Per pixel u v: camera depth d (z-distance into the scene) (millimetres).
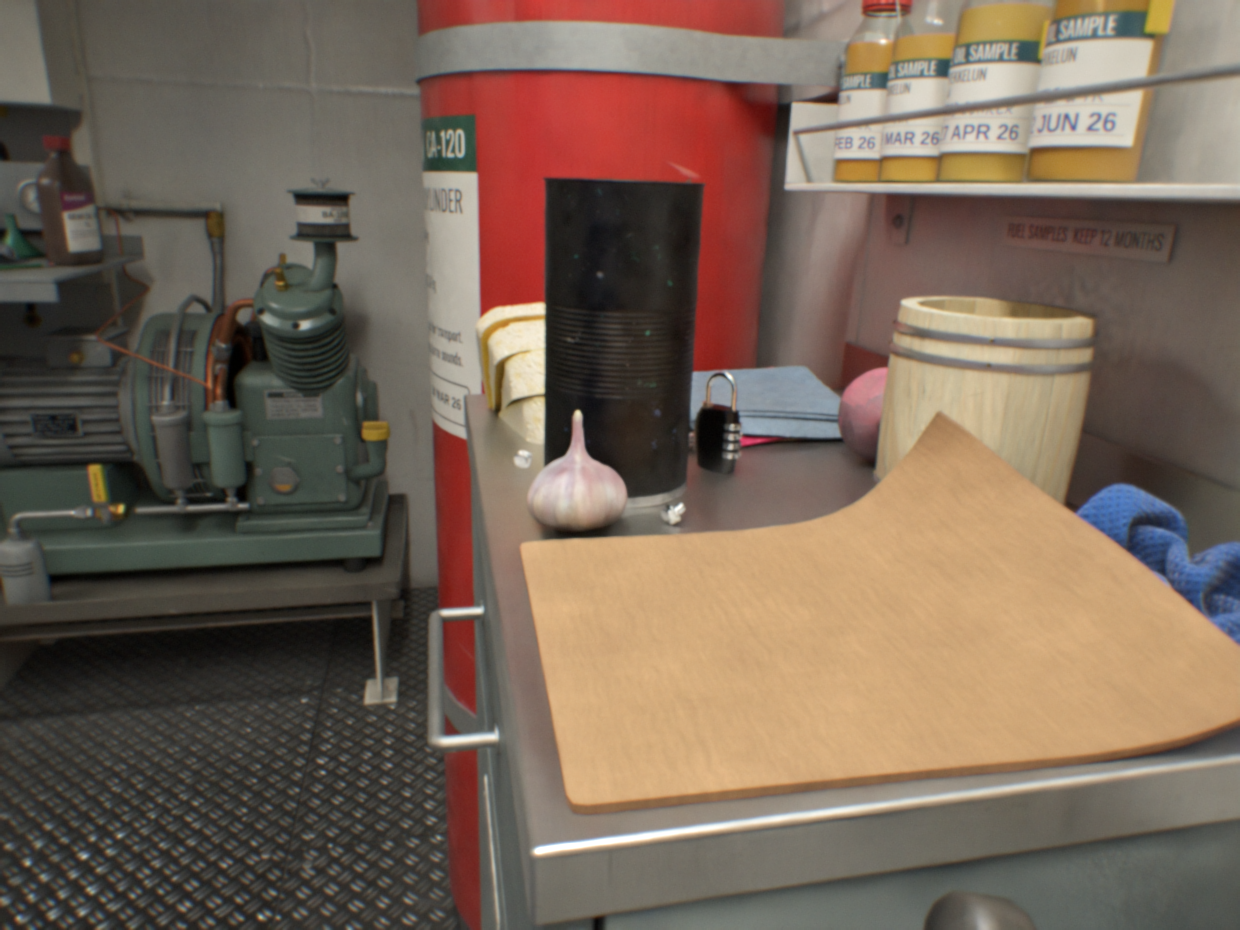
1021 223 628
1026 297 629
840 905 301
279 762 1635
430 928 1283
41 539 1703
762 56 829
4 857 1386
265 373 1714
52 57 1599
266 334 1621
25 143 1851
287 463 1754
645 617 396
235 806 1517
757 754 302
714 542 483
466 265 895
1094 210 561
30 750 1643
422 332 2154
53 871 1362
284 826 1474
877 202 835
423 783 1592
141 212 1939
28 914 1282
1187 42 488
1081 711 332
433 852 1428
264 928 1273
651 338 514
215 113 1911
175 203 1909
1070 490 580
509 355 688
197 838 1440
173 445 1574
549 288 528
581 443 500
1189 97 488
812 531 493
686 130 830
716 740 309
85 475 1727
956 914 250
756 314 997
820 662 363
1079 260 576
